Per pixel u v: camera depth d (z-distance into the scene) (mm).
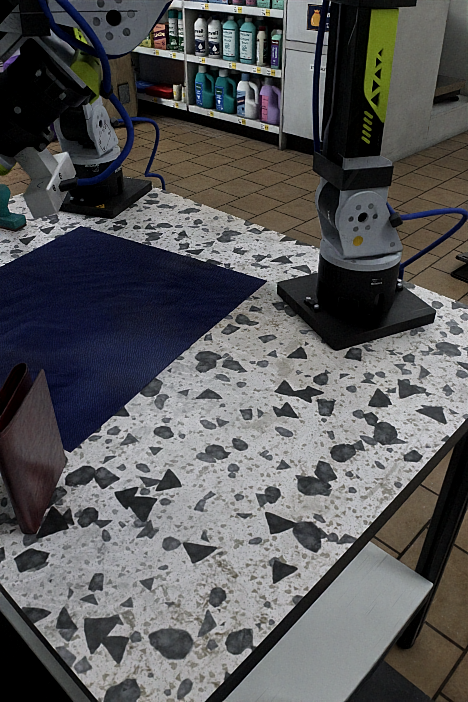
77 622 403
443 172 3158
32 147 527
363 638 869
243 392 601
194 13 3560
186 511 481
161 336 680
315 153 635
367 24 509
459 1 3573
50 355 651
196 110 3800
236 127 3694
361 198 608
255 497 492
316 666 836
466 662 1060
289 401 590
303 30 3004
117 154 966
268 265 821
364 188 605
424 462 522
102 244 874
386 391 601
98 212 953
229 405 585
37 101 486
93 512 480
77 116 900
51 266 819
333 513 478
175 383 614
